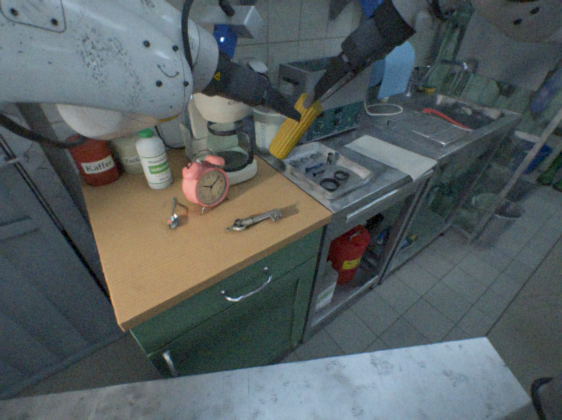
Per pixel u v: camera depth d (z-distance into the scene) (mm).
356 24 1187
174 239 633
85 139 269
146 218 686
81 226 903
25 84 146
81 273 997
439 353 550
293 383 501
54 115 740
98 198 744
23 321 987
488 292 1584
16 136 682
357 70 450
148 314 505
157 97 199
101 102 172
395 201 1025
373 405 478
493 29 1317
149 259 585
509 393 498
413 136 1132
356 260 1335
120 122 225
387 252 1357
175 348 659
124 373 1201
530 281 1654
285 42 1032
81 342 1206
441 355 547
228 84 346
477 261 1766
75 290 1046
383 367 527
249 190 794
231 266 579
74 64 155
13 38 137
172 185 802
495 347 1337
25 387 1128
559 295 1582
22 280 906
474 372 524
